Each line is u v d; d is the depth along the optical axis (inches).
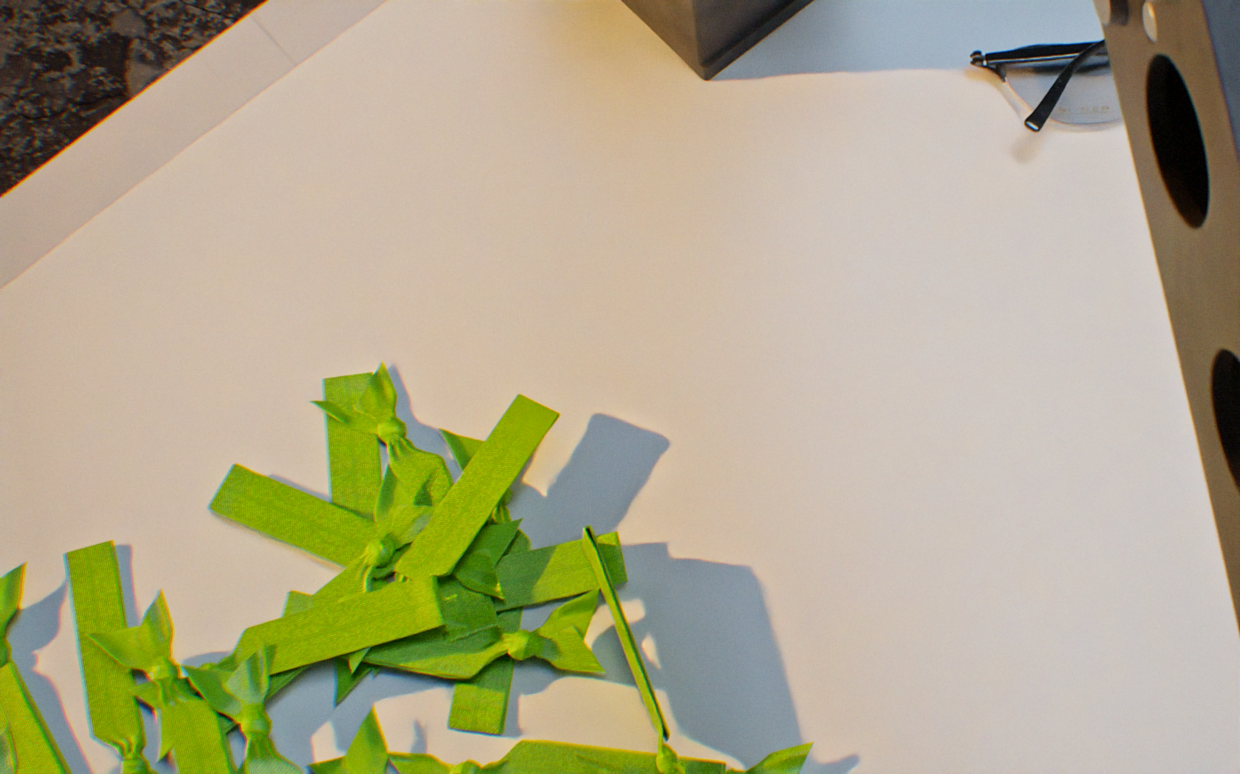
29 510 24.39
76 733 23.22
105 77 60.24
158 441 24.84
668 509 24.63
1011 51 26.98
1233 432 7.66
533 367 25.39
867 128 26.96
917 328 25.74
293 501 24.26
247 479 24.38
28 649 23.63
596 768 22.76
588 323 25.66
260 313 25.62
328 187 26.42
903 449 25.03
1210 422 7.71
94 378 25.18
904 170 26.70
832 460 24.95
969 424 25.19
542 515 24.56
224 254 25.97
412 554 23.73
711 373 25.41
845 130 26.94
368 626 23.26
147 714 23.35
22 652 23.62
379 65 27.23
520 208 26.34
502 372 25.35
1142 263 26.20
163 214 26.20
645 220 26.31
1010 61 26.93
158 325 25.51
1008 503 24.76
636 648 23.10
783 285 25.95
